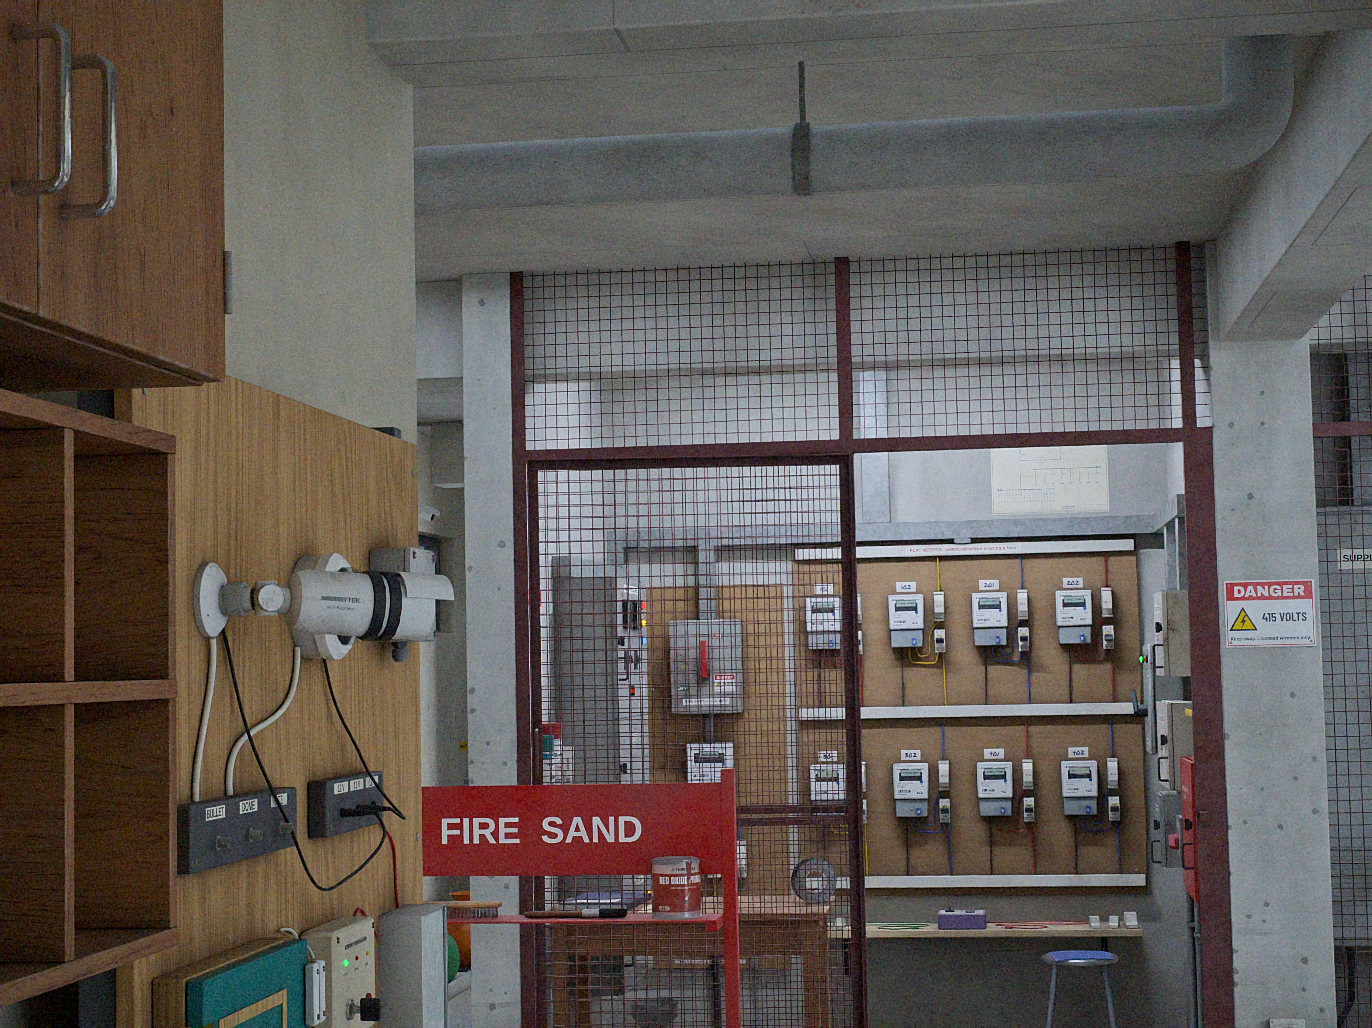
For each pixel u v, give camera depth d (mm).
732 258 6490
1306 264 5080
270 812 2154
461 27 3112
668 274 6676
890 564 8049
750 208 5781
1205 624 6288
